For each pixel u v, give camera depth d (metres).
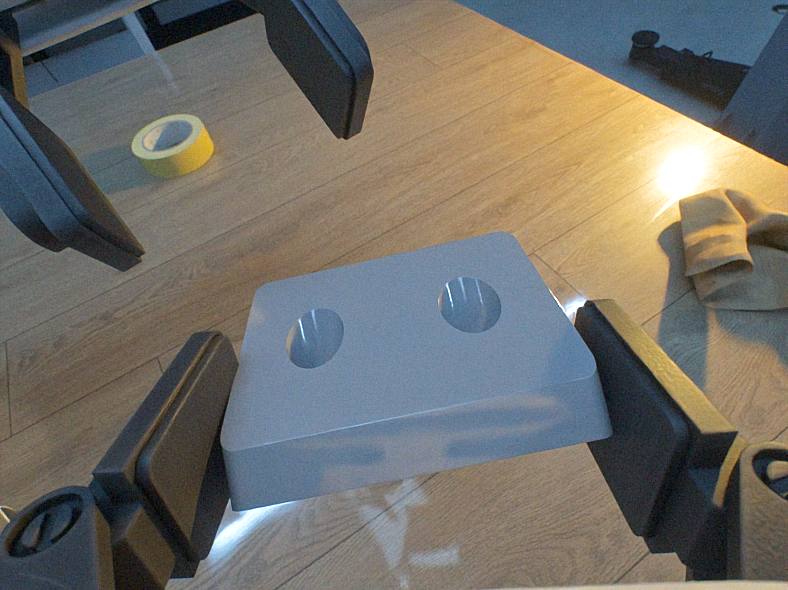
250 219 0.580
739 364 0.394
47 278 0.558
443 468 0.079
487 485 0.360
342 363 0.094
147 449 0.066
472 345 0.091
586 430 0.078
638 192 0.530
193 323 0.490
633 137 0.589
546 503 0.347
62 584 0.050
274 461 0.081
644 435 0.069
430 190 0.573
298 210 0.580
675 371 0.068
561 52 2.186
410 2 0.915
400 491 0.364
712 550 0.060
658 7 2.340
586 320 0.088
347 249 0.529
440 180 0.583
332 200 0.584
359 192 0.587
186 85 0.814
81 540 0.055
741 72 1.671
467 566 0.329
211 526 0.081
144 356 0.472
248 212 0.588
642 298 0.445
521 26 2.387
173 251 0.561
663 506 0.068
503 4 2.564
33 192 0.077
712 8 2.271
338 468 0.080
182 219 0.595
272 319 0.111
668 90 1.908
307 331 0.110
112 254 0.093
